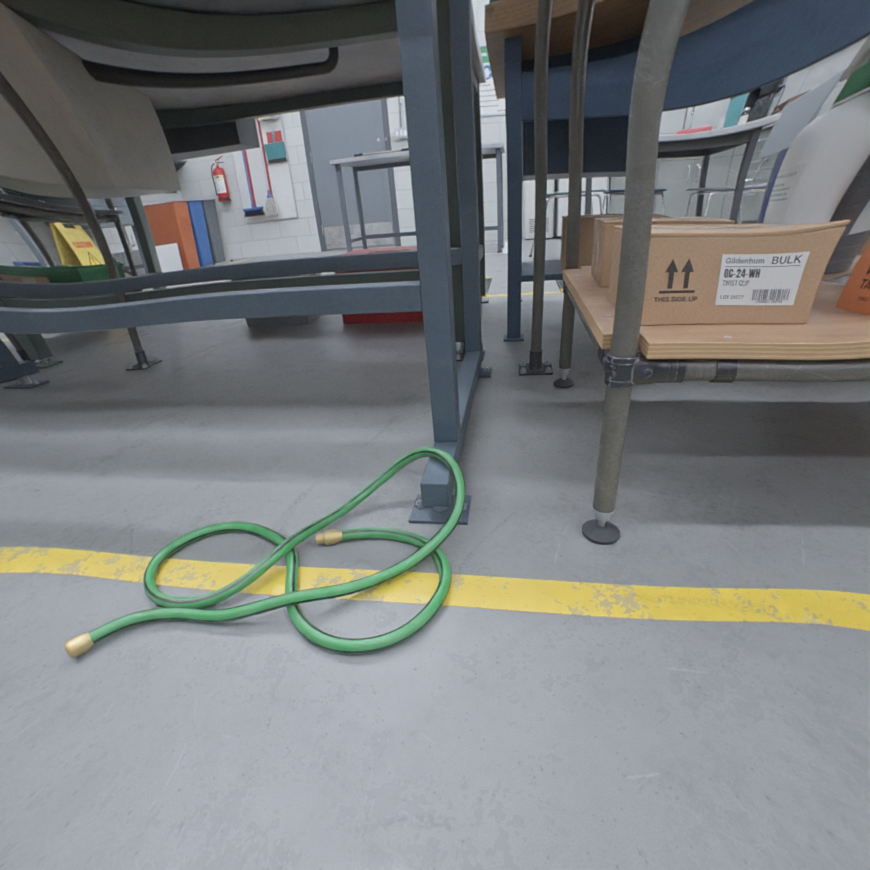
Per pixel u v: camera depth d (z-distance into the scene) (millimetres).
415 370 1308
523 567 575
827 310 555
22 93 1267
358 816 343
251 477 826
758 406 937
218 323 2125
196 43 1149
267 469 848
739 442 812
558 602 521
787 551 560
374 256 1098
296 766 381
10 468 935
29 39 1223
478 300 1110
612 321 557
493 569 575
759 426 860
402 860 317
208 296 674
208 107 1762
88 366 1662
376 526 670
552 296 2111
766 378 476
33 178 1358
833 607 480
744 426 864
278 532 676
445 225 580
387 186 5263
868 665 426
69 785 387
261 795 360
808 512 623
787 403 942
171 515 736
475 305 1116
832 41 1095
